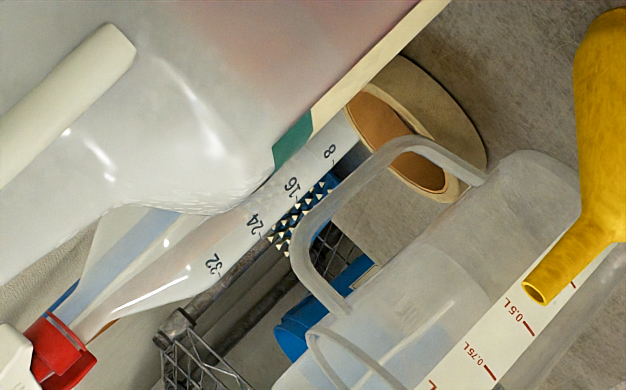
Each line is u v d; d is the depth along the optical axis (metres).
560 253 0.583
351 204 1.060
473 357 0.702
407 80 0.773
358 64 0.565
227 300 2.713
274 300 2.817
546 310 0.717
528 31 0.655
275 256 2.779
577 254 0.583
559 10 0.620
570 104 0.680
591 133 0.588
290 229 0.994
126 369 2.362
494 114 0.752
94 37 0.528
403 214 0.988
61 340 0.856
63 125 0.528
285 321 2.226
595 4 0.595
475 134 0.784
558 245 0.587
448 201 0.826
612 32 0.576
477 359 0.703
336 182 1.009
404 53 0.778
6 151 0.519
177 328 2.052
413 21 0.578
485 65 0.715
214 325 2.847
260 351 2.850
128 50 0.528
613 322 0.852
